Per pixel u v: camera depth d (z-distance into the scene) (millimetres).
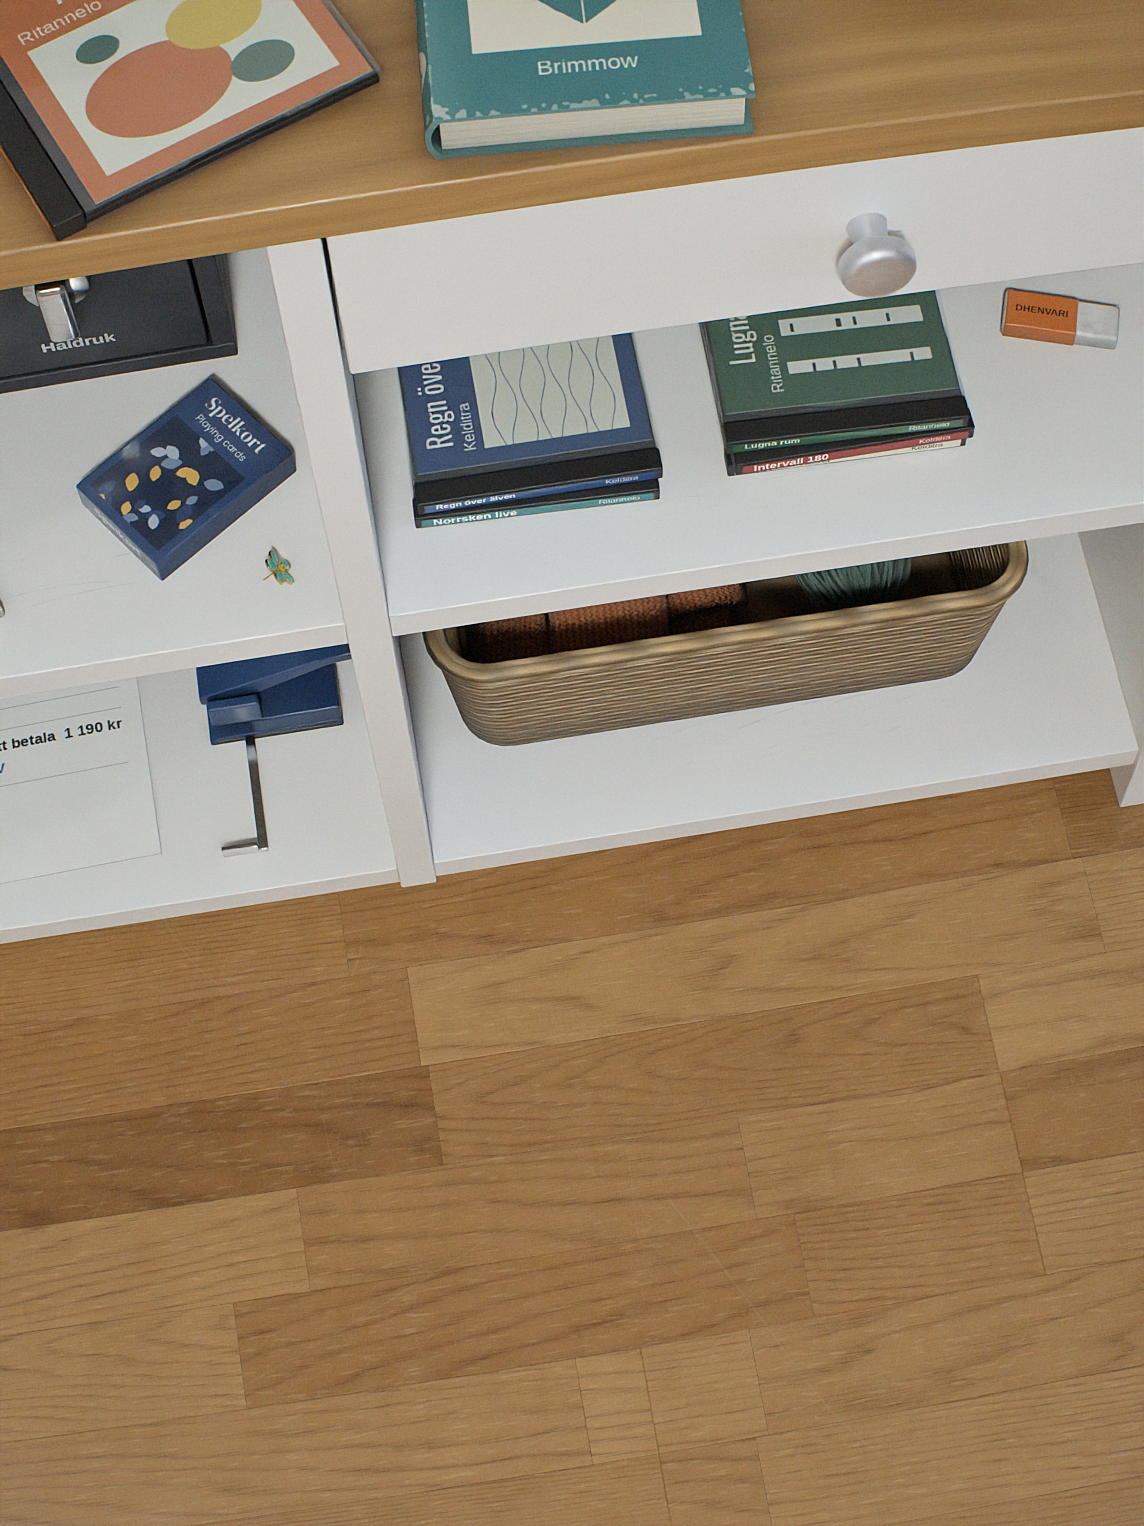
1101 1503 1509
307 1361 1556
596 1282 1574
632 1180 1600
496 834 1611
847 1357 1551
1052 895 1675
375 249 1035
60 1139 1617
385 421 1365
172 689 1657
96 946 1672
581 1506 1516
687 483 1346
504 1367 1552
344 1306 1570
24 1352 1559
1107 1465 1518
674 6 992
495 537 1334
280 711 1622
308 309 1063
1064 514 1335
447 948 1667
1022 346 1378
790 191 1045
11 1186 1605
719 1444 1530
